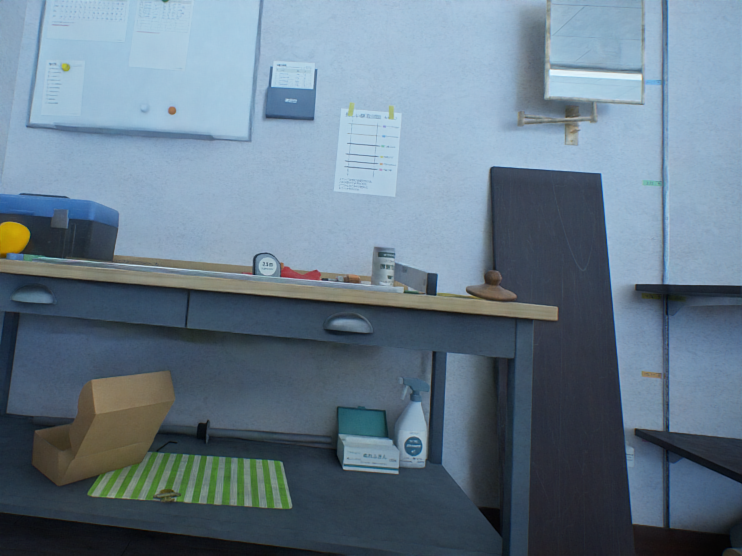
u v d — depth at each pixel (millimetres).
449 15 1632
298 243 1578
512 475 917
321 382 1526
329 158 1603
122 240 1614
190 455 1298
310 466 1297
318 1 1665
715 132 1537
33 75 1681
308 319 970
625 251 1514
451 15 1631
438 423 1411
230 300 984
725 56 1562
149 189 1628
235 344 1555
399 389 1509
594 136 1559
